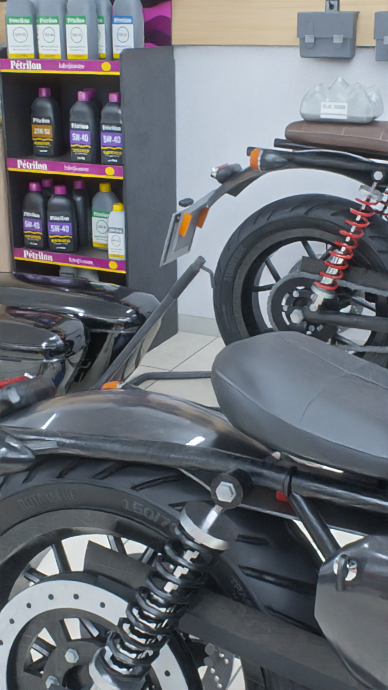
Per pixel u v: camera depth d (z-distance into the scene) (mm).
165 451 1011
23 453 1033
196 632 1054
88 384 2747
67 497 1135
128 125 2908
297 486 944
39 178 3316
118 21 2935
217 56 3085
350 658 917
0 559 1208
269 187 3147
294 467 957
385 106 2886
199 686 1078
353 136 2277
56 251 3185
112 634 1014
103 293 2707
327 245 3093
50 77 3287
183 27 3082
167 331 3383
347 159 2312
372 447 862
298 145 2564
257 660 1024
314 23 2810
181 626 1062
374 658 901
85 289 2738
